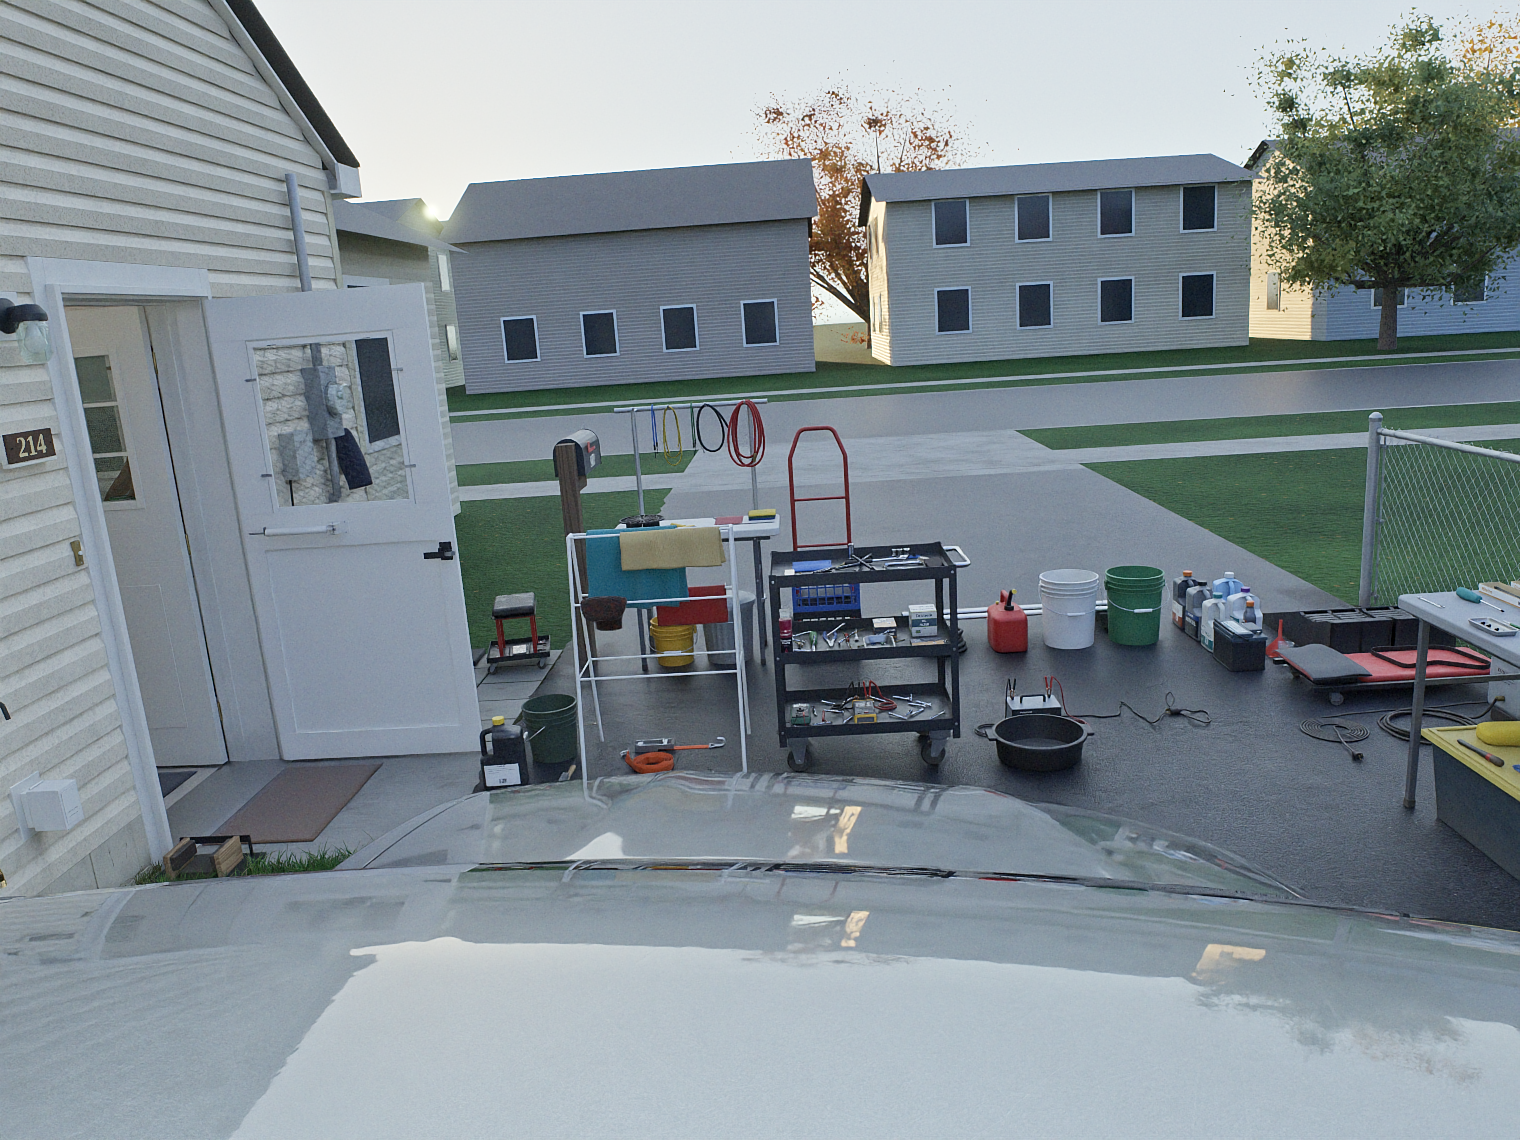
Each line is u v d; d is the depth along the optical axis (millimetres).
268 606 4676
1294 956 541
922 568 4149
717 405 5910
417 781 4557
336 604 4679
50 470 3462
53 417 3489
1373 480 5924
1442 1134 375
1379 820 3667
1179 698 4912
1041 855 1789
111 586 3701
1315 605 6181
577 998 455
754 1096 383
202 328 4439
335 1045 412
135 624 4697
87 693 3583
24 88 3417
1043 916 588
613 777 2357
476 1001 450
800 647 4420
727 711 5140
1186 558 7472
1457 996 499
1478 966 548
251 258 4873
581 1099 378
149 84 4117
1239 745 4360
